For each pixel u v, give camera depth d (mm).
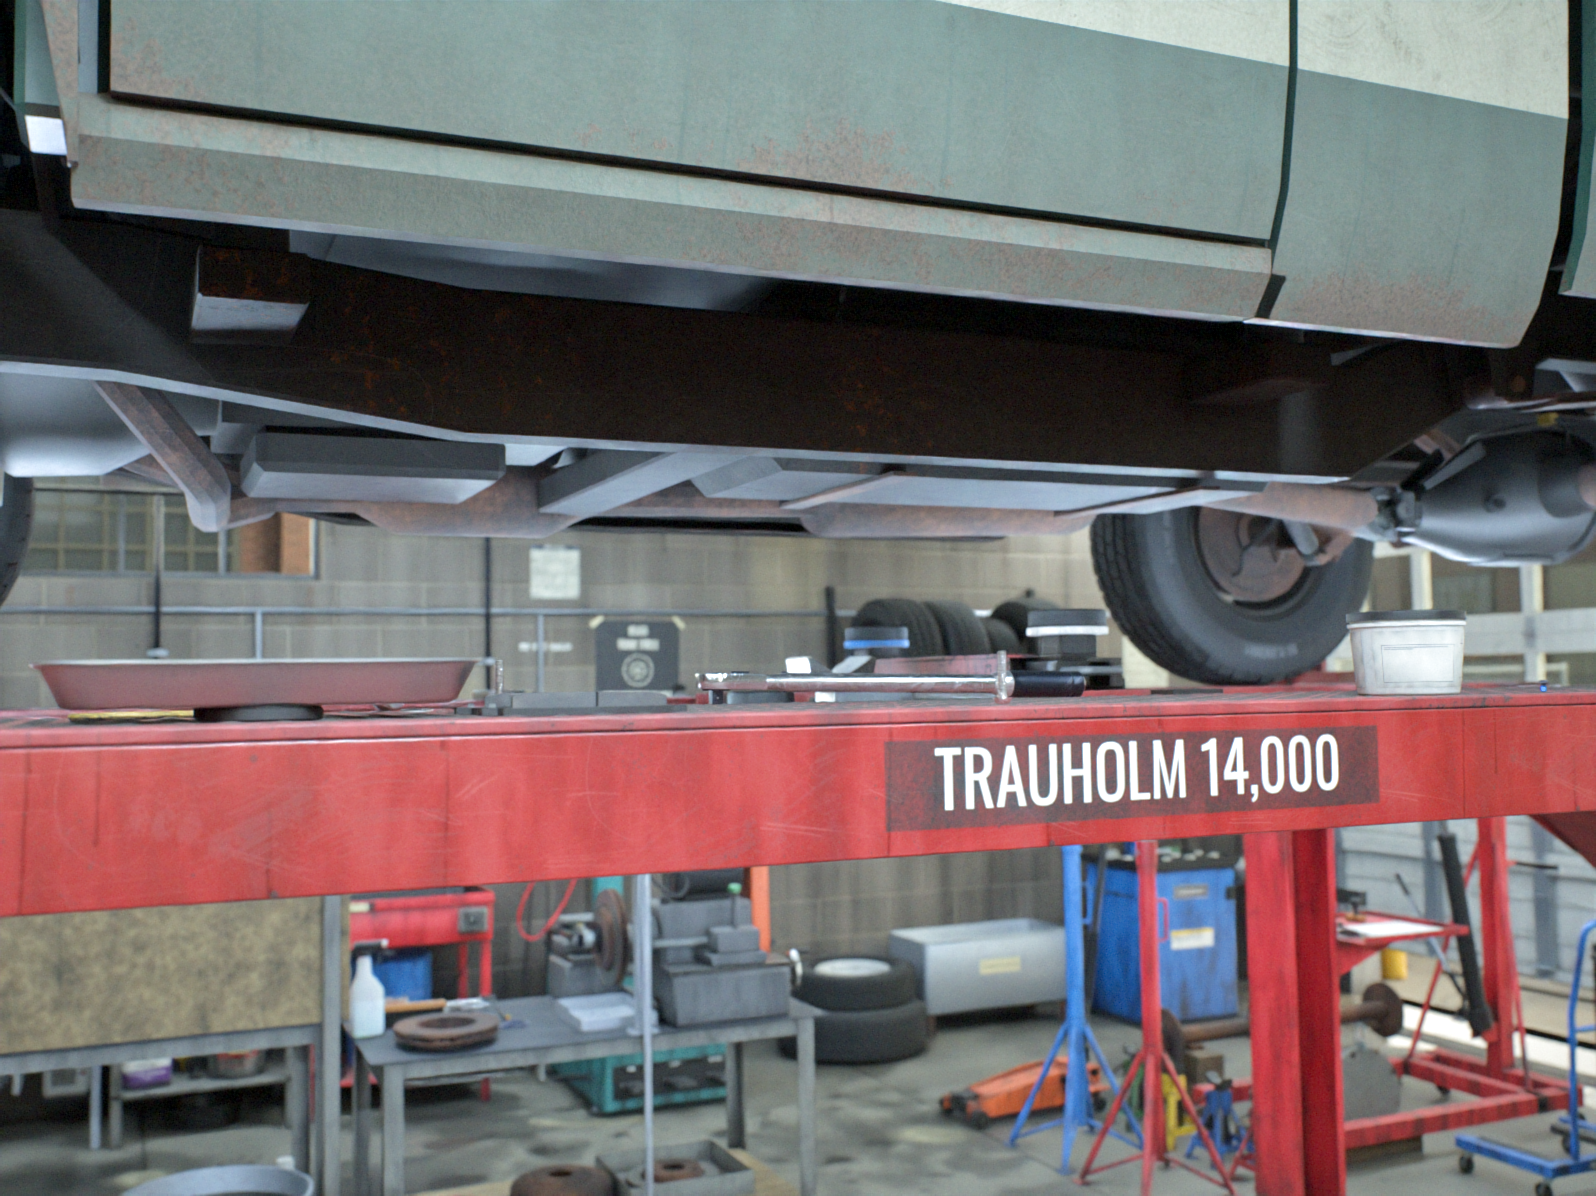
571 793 1090
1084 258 1511
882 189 1406
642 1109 6477
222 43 1166
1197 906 7998
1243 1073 6944
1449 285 1696
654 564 7757
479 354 1680
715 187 1353
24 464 1913
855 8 1367
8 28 2361
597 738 1100
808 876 7995
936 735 1211
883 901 8160
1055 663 2152
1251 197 1562
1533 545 2916
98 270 1604
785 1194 4730
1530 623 7478
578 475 2222
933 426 1903
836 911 8047
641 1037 4482
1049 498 2276
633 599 7702
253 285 1445
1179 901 7954
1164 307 1577
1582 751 1496
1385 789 1393
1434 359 2236
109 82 1217
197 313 1499
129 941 3943
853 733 1182
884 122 1389
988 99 1429
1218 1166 5301
